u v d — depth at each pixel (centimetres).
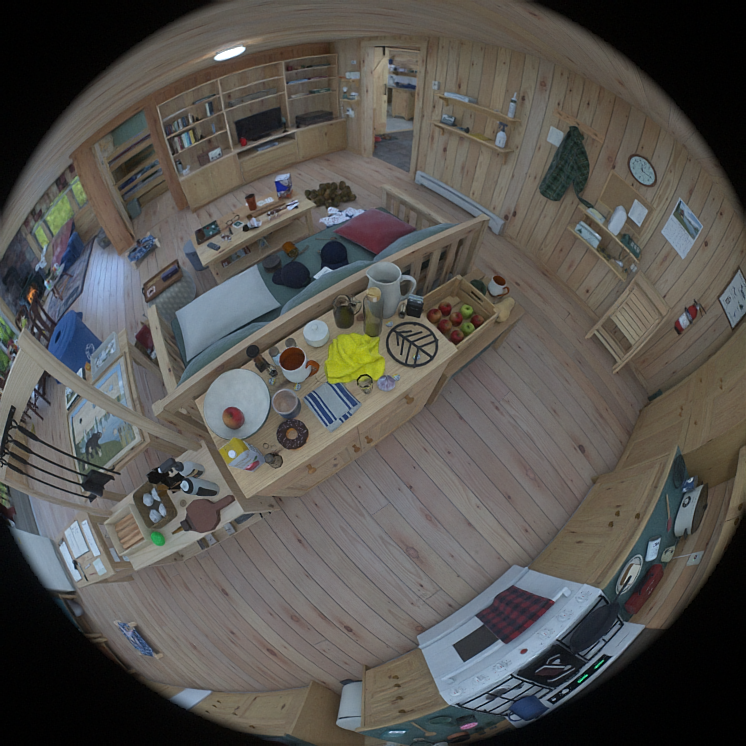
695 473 61.1
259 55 148.0
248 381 94.1
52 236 213.2
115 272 247.9
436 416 178.1
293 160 317.1
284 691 64.7
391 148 357.3
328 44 174.5
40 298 222.8
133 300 222.9
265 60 162.8
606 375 191.0
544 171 167.1
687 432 80.1
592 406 179.1
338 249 166.9
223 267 213.6
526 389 186.1
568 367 194.0
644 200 99.9
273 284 166.8
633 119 51.5
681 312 115.4
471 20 34.0
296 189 293.7
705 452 53.9
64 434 150.6
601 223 140.3
